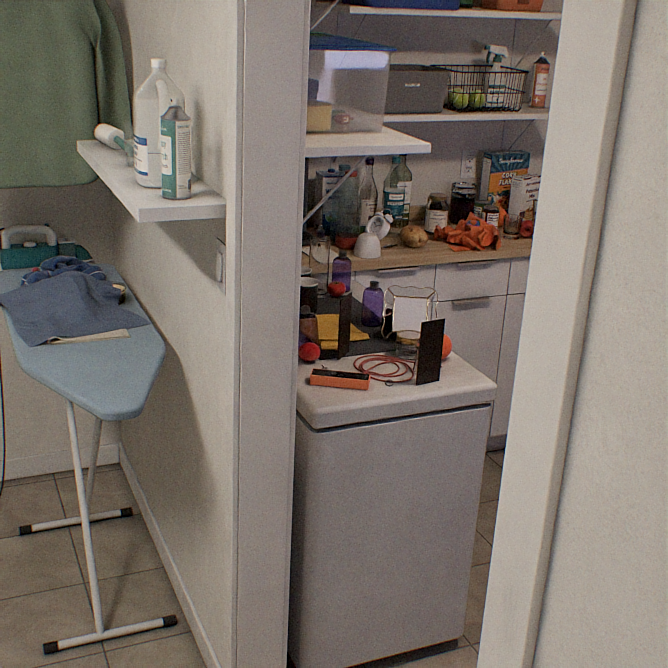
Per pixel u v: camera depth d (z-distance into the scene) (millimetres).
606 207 879
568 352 930
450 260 3335
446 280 3385
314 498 2318
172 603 2849
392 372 2450
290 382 2098
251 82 1818
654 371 843
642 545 882
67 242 3083
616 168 861
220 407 2225
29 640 2666
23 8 2531
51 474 3522
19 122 2631
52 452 3507
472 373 2469
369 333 2696
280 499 2203
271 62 1820
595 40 845
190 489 2609
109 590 2893
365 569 2462
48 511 3287
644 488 871
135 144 2062
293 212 1952
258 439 2119
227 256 1986
